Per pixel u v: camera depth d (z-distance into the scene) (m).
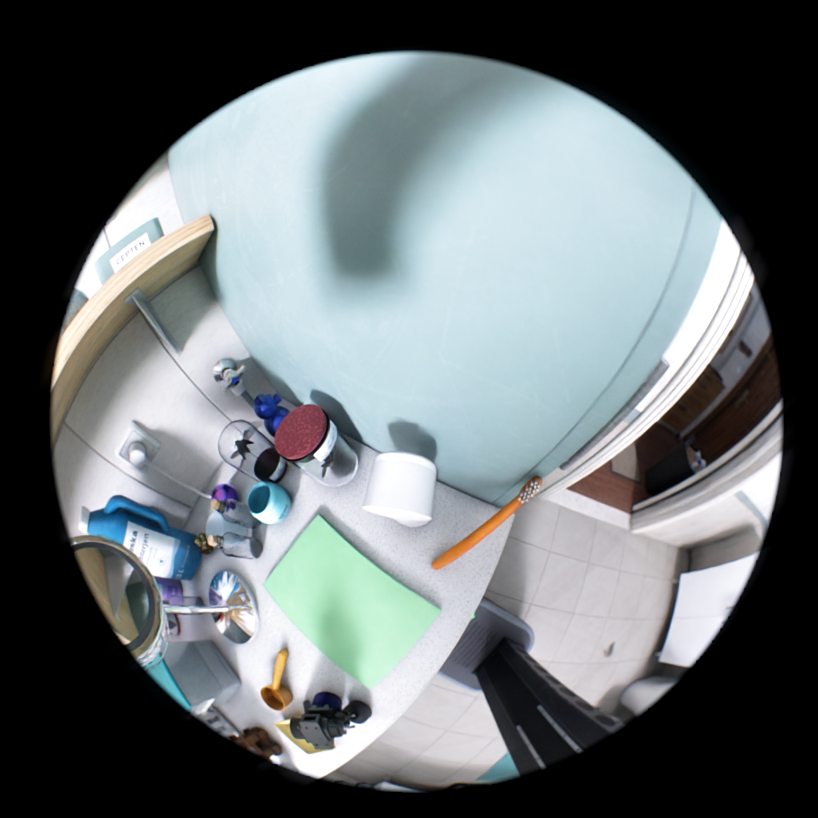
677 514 0.427
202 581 0.172
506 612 0.568
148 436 0.154
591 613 0.554
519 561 0.865
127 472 0.107
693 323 0.128
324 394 0.267
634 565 0.627
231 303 0.199
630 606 0.462
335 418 0.326
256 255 0.107
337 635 0.160
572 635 0.507
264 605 0.178
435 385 0.142
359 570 0.220
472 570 0.220
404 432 0.229
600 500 0.970
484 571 0.217
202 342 0.228
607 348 0.060
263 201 0.061
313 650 0.145
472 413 0.145
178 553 0.149
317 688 0.100
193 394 0.241
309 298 0.129
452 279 0.078
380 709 0.087
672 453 0.705
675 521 0.458
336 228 0.074
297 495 0.296
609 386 0.072
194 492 0.269
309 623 0.167
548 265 0.052
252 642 0.128
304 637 0.156
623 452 1.129
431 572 0.223
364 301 0.111
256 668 0.095
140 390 0.128
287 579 0.204
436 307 0.094
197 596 0.147
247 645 0.121
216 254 0.119
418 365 0.135
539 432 0.122
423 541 0.250
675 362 0.217
